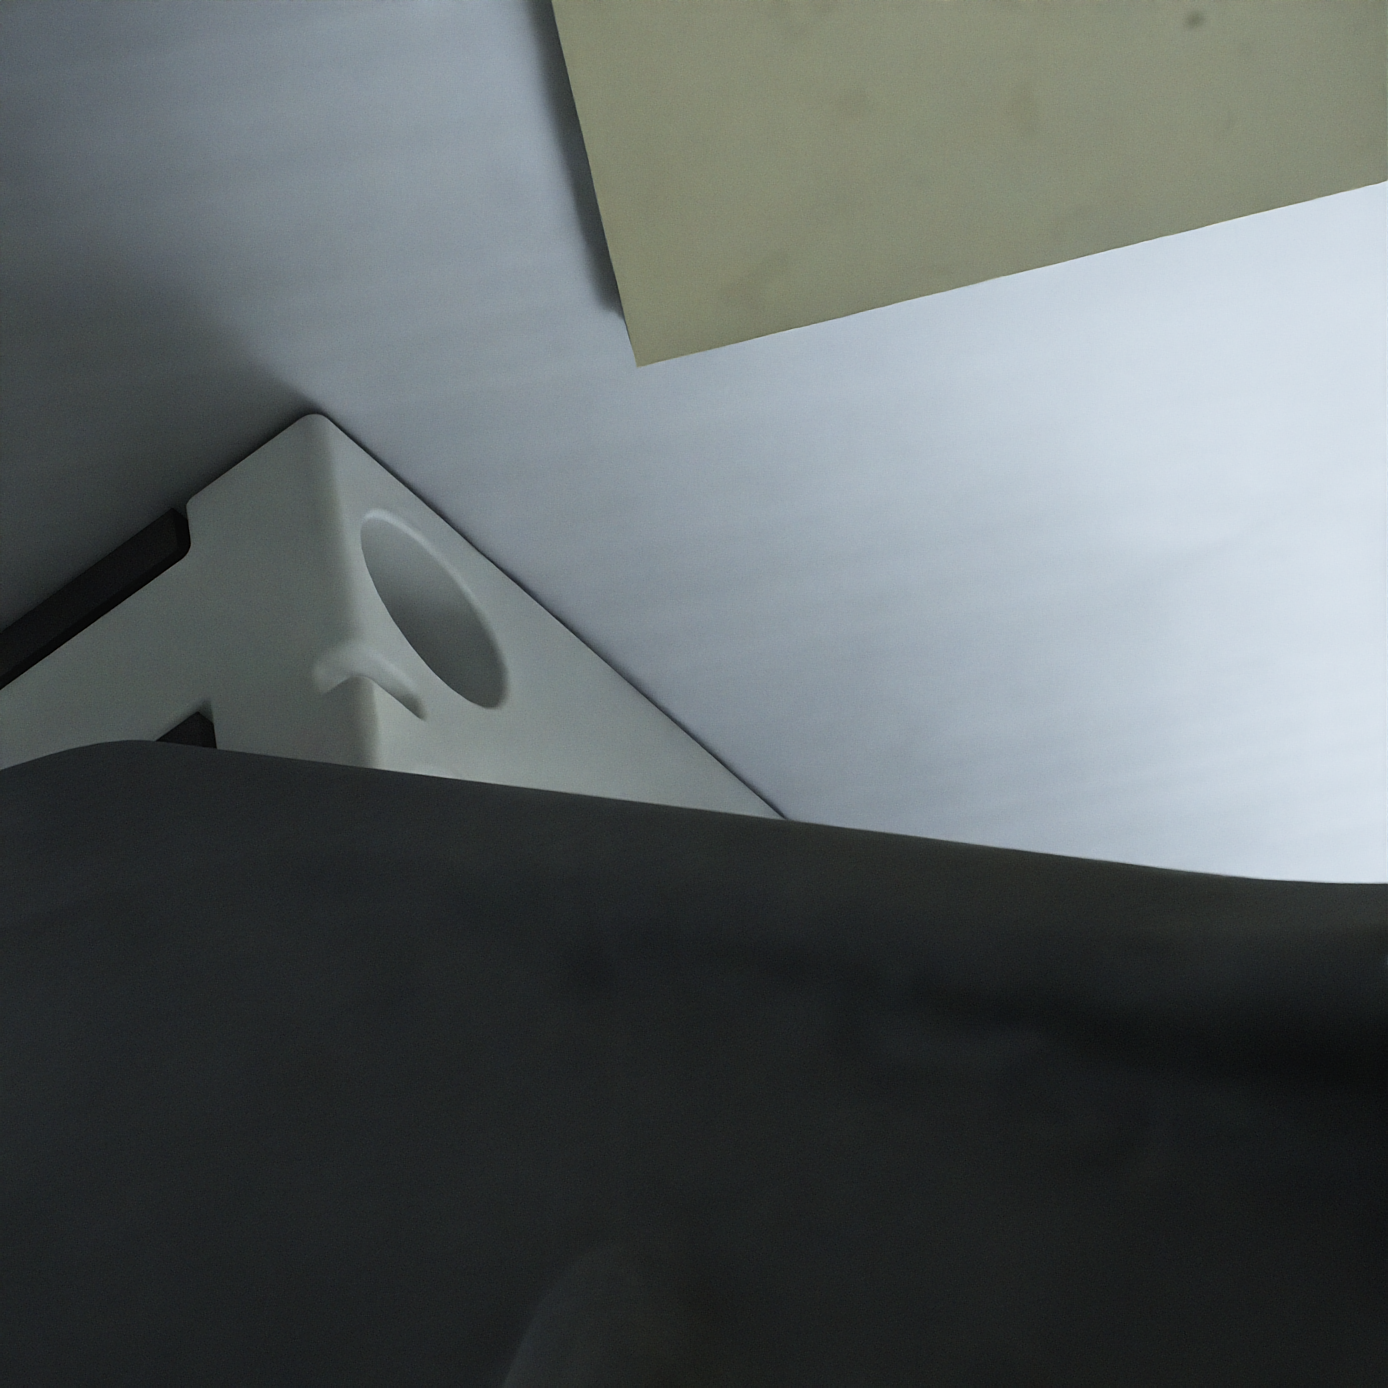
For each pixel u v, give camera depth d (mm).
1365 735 111
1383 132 95
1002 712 107
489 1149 63
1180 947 57
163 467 97
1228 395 101
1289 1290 53
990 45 91
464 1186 62
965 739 108
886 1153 59
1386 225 98
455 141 92
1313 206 98
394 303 95
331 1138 65
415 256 94
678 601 103
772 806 108
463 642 98
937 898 62
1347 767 111
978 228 94
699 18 89
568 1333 55
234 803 79
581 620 102
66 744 94
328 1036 68
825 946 63
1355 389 102
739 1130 61
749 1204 59
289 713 90
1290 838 113
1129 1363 53
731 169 92
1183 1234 55
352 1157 64
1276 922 56
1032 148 93
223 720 91
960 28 90
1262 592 106
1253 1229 55
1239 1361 52
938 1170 58
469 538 100
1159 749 110
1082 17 91
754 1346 56
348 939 71
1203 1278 54
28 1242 65
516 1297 59
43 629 98
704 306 94
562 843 70
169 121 90
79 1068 70
